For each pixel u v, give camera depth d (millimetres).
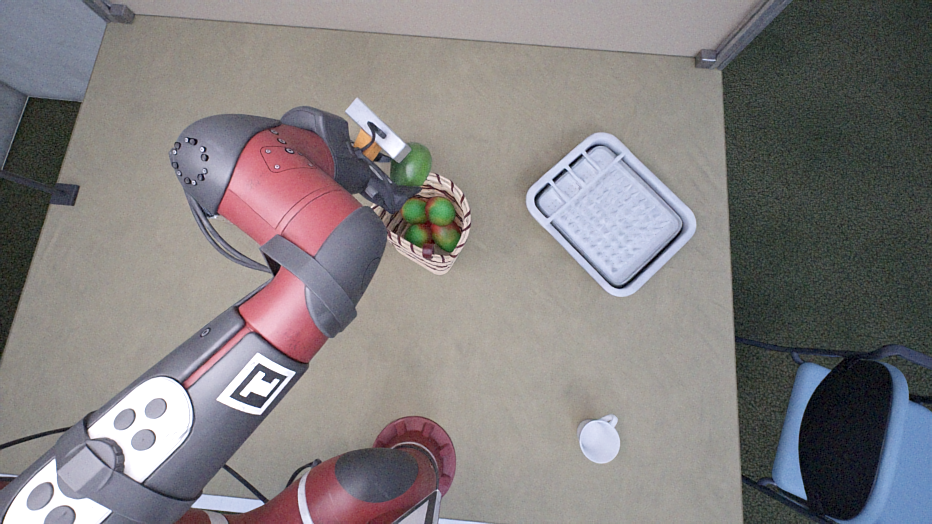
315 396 931
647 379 937
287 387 281
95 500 211
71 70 1622
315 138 387
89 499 209
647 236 964
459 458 903
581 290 980
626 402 927
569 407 925
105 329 963
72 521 210
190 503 254
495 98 1087
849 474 897
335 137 418
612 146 989
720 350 950
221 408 245
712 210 1021
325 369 943
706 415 921
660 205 975
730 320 964
